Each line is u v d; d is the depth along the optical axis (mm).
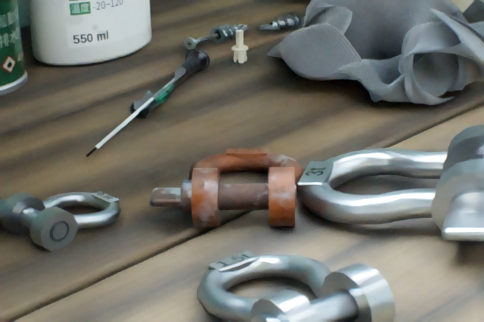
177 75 764
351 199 567
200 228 584
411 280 530
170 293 525
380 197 564
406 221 583
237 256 531
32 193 622
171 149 671
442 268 539
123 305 517
